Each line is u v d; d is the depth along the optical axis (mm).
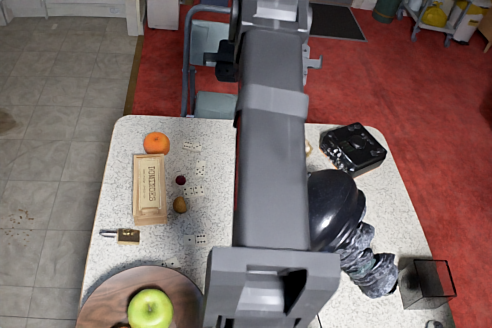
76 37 2290
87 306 565
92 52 2213
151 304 565
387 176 908
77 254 1422
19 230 1444
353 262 640
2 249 1382
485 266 1642
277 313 272
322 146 918
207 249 719
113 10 2419
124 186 784
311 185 625
